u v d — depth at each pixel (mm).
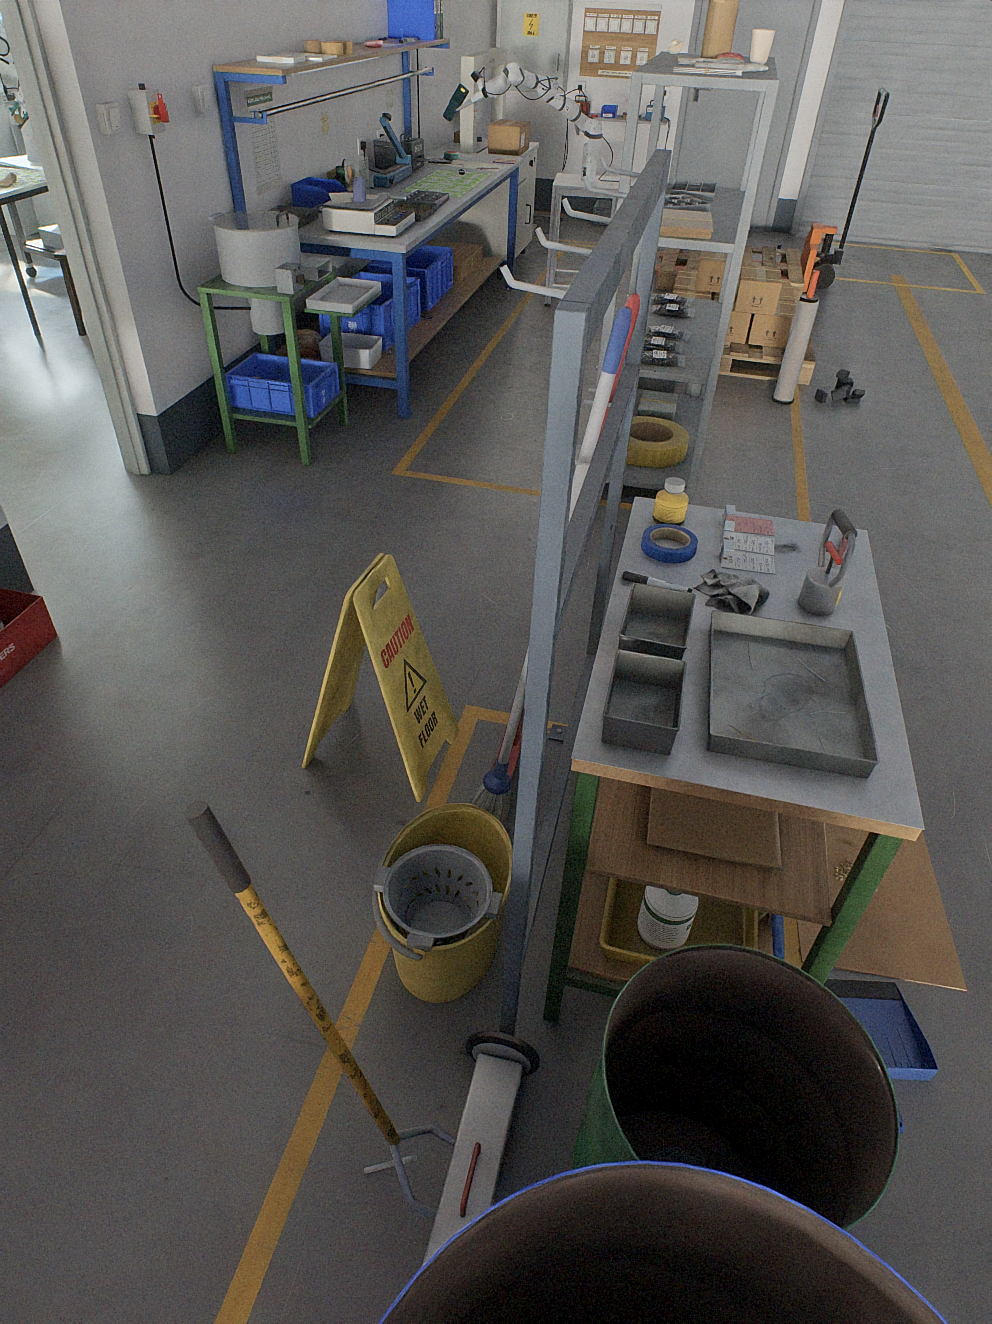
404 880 1751
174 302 3407
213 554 3132
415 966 1699
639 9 6691
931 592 3083
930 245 7134
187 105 3262
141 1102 1627
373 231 3678
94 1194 1504
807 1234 760
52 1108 1613
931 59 6423
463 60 5212
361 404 4244
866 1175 1119
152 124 2981
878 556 3266
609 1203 822
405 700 2140
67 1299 1385
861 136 6817
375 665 2006
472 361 4757
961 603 3034
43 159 2862
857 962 1903
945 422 4295
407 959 1699
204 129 3394
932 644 2839
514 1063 1608
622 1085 1507
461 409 4234
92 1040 1717
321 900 1990
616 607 1551
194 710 2479
